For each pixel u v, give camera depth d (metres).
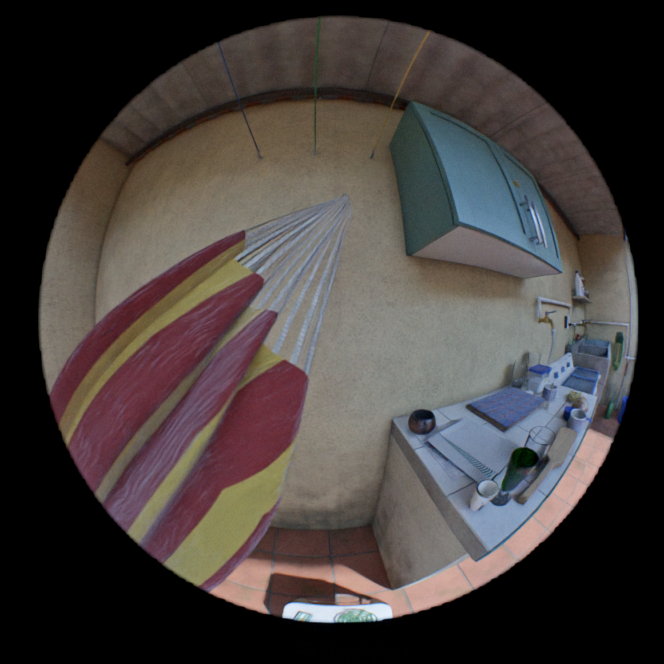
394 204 0.554
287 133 0.504
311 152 0.519
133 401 0.076
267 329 0.162
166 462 0.070
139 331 0.105
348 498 0.577
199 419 0.105
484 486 0.168
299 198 0.524
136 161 0.366
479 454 0.280
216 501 0.076
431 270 0.573
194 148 0.453
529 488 0.098
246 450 0.114
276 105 0.482
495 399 0.511
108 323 0.069
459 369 0.597
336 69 0.277
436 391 0.590
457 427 0.417
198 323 0.147
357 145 0.534
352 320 0.552
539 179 0.540
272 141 0.500
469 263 0.565
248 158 0.495
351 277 0.548
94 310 0.397
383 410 0.572
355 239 0.546
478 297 0.597
